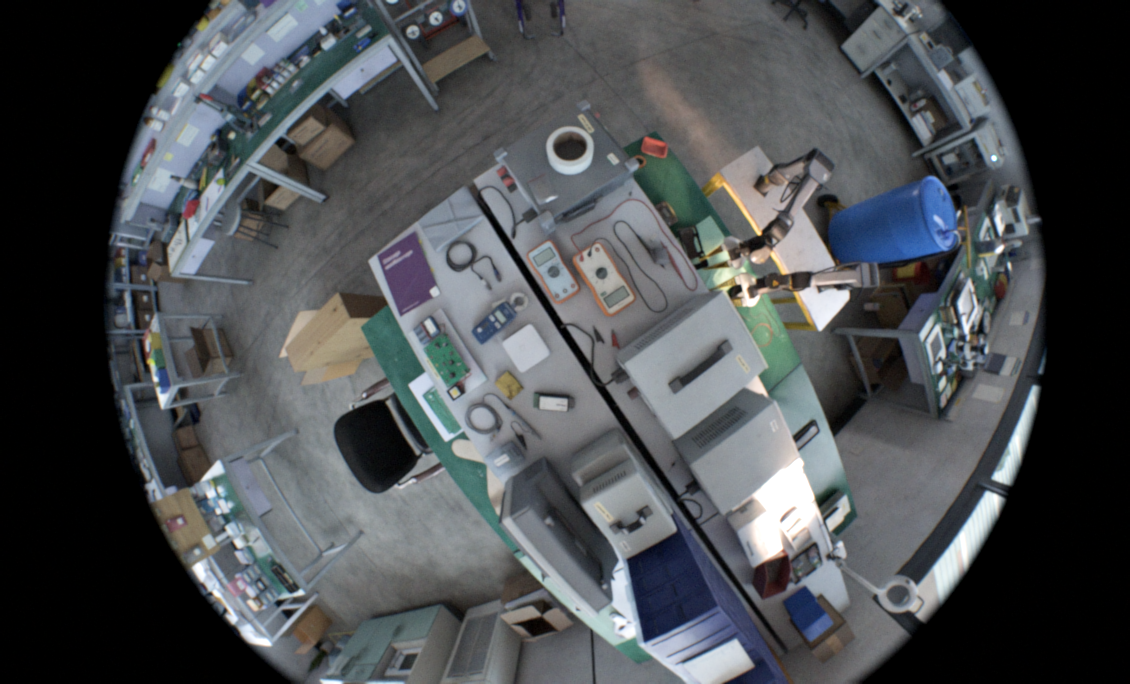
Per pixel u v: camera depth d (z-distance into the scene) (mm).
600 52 1915
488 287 687
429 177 1868
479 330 666
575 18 1932
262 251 1847
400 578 1737
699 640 315
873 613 539
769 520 606
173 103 715
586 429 687
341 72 1123
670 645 315
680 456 629
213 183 1078
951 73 1186
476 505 1001
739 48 1929
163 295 1827
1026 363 656
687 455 572
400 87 1903
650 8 1943
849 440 1552
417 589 1733
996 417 697
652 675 905
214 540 860
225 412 1782
